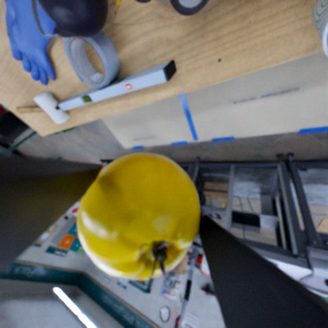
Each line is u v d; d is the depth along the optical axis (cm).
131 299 439.9
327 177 105.5
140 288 417.8
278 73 80.2
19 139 312.1
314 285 91.1
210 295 374.8
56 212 5.0
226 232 8.0
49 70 39.4
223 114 109.7
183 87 32.1
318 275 66.4
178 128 135.6
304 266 72.8
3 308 326.9
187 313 368.8
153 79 27.6
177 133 140.9
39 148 313.2
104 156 235.4
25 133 274.2
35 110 54.5
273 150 119.5
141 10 24.4
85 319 352.4
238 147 129.3
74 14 20.0
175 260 7.9
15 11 30.5
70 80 41.6
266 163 118.5
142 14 24.7
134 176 7.6
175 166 9.3
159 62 29.7
